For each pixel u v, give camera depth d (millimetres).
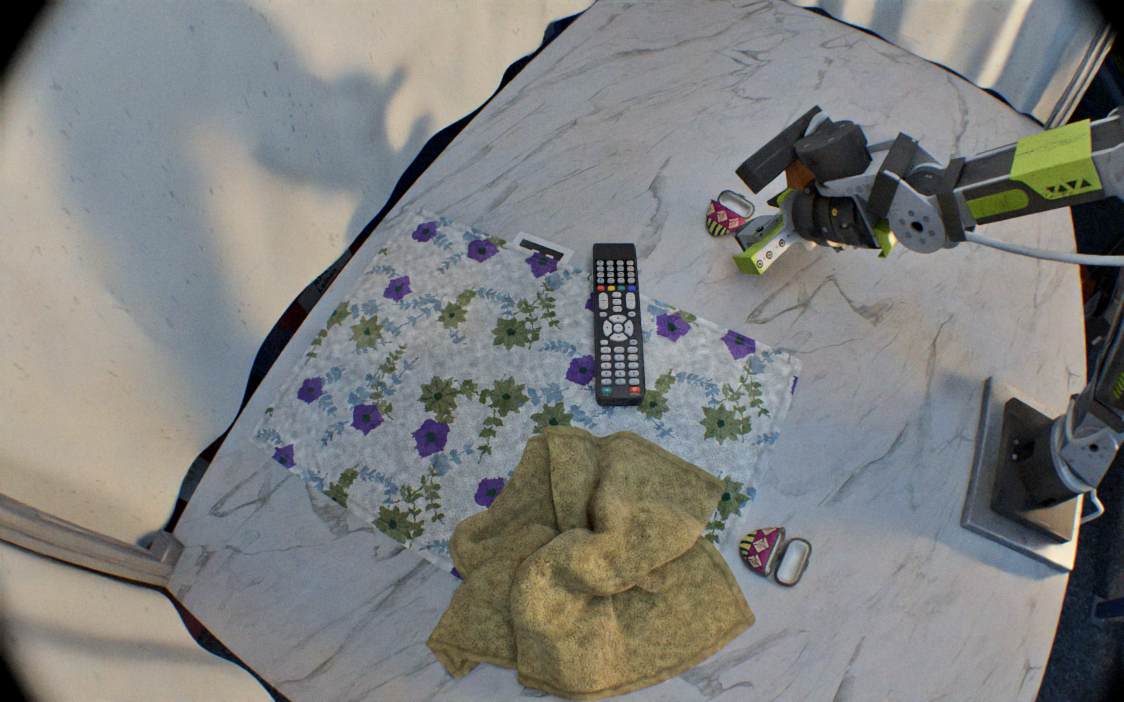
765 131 753
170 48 323
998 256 653
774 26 900
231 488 542
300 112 494
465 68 710
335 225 634
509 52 816
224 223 488
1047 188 279
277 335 784
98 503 411
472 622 462
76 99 267
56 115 255
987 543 484
